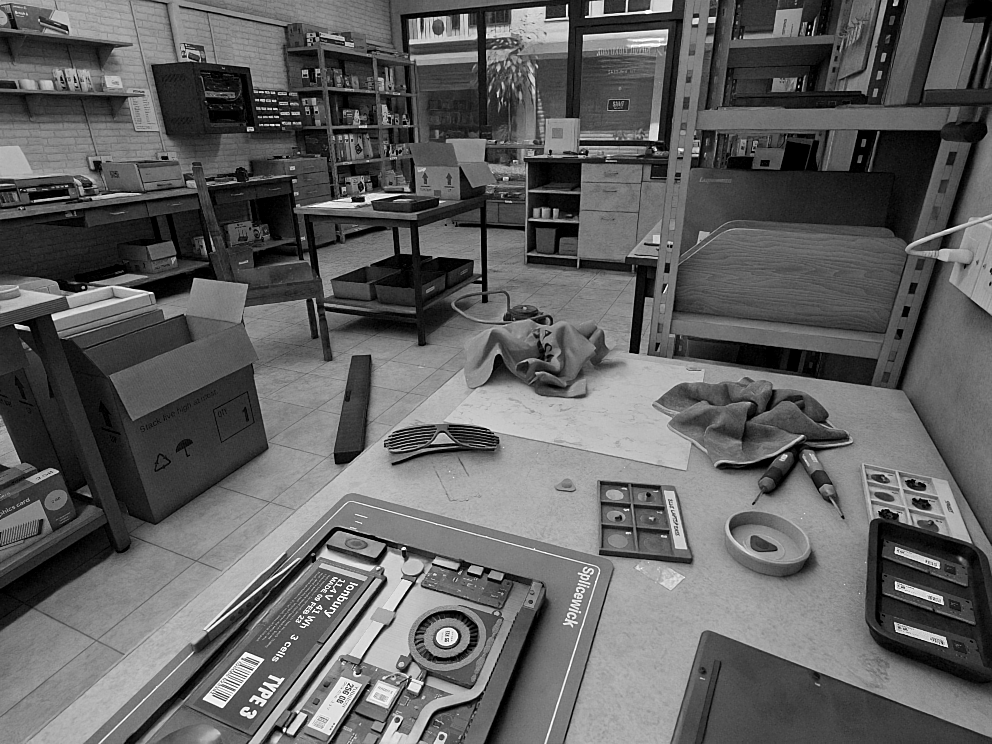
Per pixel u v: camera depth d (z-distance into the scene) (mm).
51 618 1419
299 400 2553
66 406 1430
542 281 4436
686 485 652
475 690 398
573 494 639
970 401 673
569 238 4823
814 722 387
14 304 1298
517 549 553
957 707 398
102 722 396
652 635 461
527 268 4842
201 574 1560
